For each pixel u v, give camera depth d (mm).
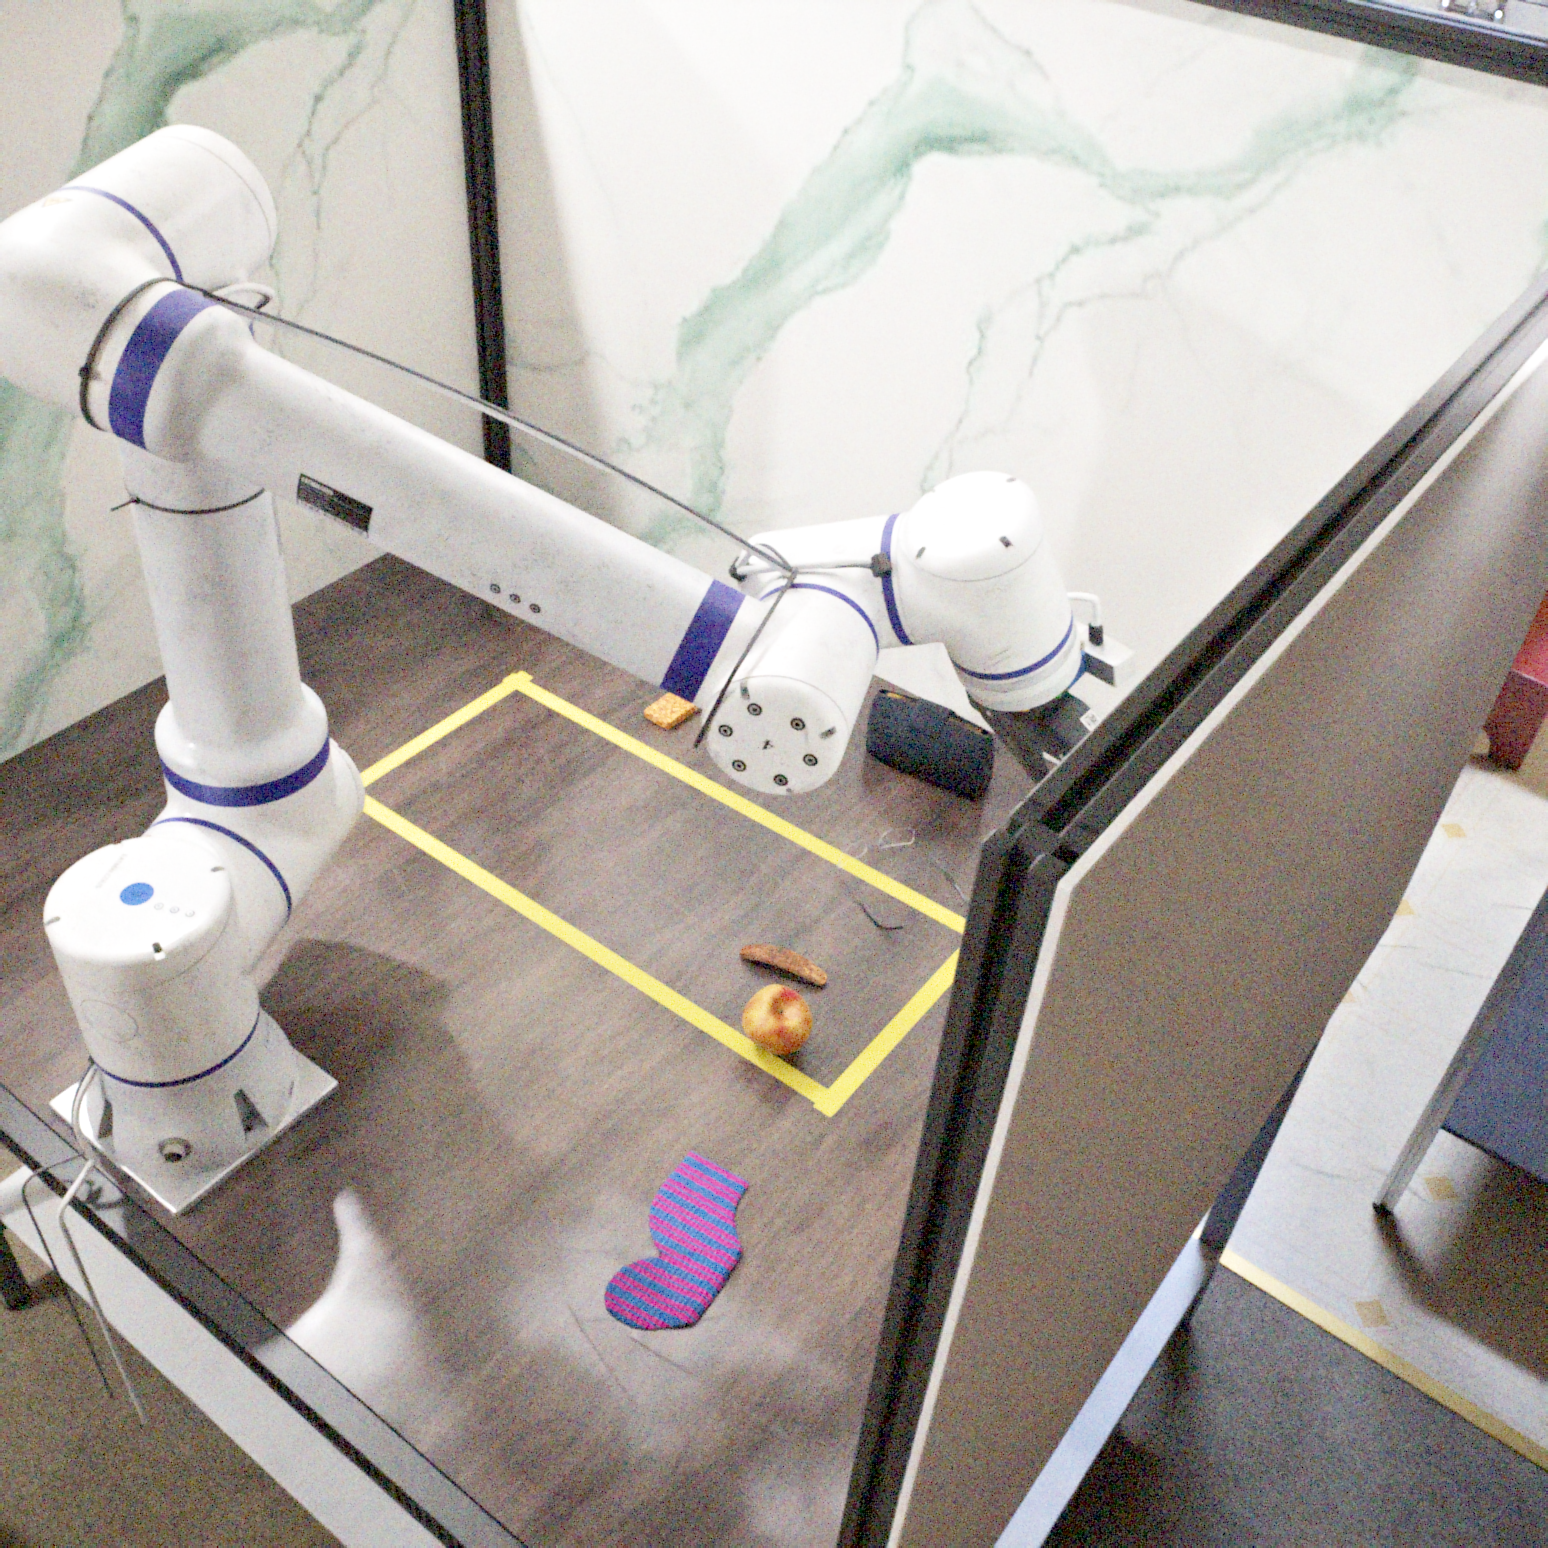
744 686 1039
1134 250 1625
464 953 1746
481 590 1075
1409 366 1512
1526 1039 2614
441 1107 1589
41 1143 1535
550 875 1846
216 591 1323
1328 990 1542
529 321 2242
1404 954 3062
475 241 2186
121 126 1700
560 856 1870
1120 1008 675
